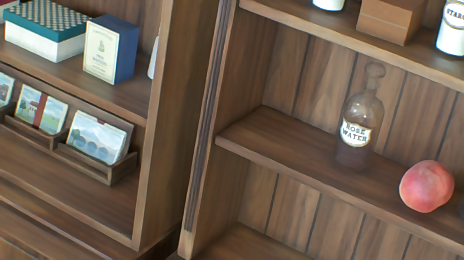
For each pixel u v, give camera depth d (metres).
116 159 1.818
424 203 1.369
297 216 1.715
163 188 1.635
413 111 1.497
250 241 1.745
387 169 1.516
